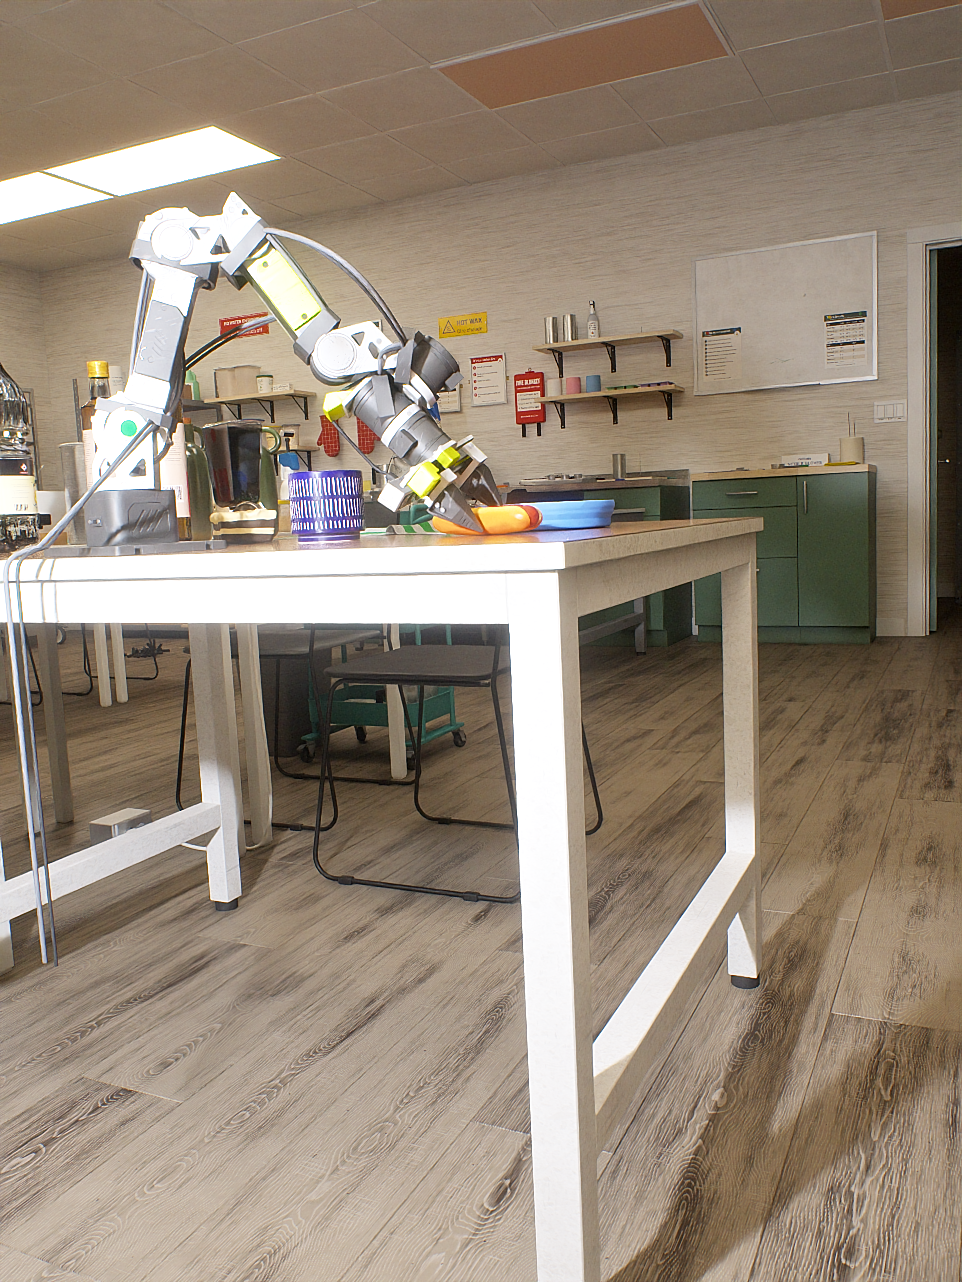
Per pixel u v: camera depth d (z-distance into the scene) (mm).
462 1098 1381
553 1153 914
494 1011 1620
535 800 878
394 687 3051
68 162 5603
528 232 6274
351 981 1748
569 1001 889
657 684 4502
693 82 4974
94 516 1117
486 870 2262
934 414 5589
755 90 5095
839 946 1793
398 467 4464
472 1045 1519
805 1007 1584
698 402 5970
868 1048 1457
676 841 2396
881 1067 1406
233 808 2097
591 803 2738
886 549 5639
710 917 1381
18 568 1008
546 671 859
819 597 5427
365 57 4539
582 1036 908
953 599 7463
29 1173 1258
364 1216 1155
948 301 7399
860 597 5340
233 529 1325
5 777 3337
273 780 3140
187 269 1093
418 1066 1467
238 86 4776
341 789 2999
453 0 4068
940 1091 1342
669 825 2518
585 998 914
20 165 5654
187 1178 1236
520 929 1934
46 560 1066
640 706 4028
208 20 4131
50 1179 1245
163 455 1143
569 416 6311
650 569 1085
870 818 2496
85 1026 1630
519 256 6317
